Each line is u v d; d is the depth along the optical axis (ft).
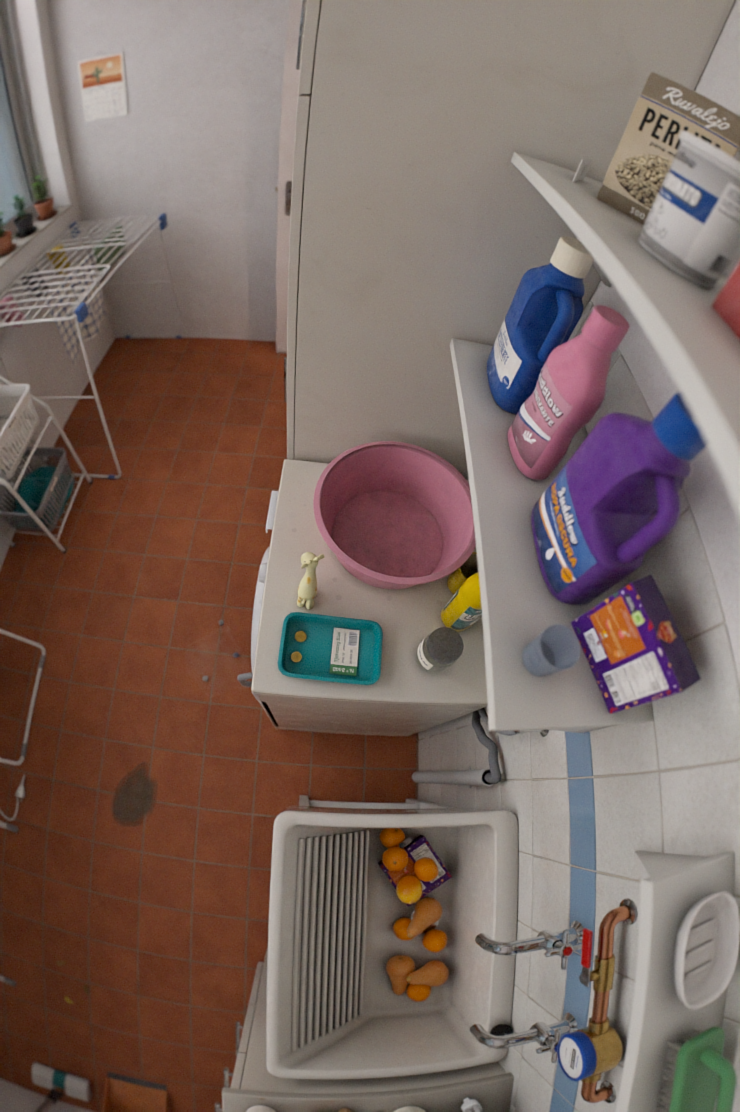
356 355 2.817
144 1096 2.564
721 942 0.825
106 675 5.225
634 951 1.260
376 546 3.422
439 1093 1.509
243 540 6.409
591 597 1.714
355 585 3.263
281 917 2.151
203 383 7.802
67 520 6.143
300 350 2.784
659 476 1.254
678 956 0.793
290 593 3.166
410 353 2.783
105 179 5.112
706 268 0.929
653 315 0.796
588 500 1.497
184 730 5.088
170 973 3.623
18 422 4.802
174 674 5.389
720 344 0.794
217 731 5.150
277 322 7.740
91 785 4.554
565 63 1.080
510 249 2.052
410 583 2.824
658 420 1.184
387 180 1.757
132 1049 2.943
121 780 4.658
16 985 2.987
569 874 1.911
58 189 4.844
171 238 6.359
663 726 1.532
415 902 2.915
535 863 2.262
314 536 3.404
